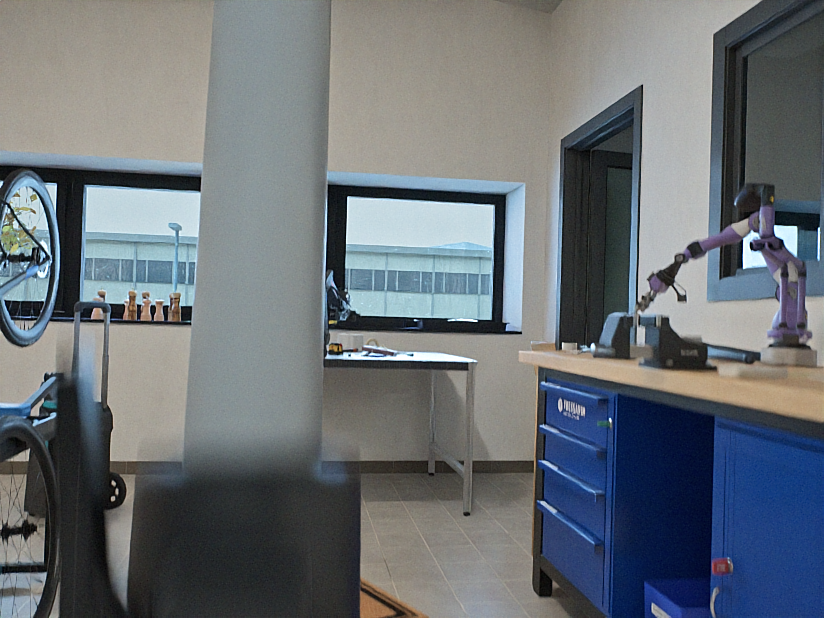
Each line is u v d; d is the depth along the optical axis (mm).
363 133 4572
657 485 1994
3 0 4241
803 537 1232
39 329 2826
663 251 3205
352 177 4721
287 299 178
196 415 172
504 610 2425
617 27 3753
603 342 1711
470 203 5148
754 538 1363
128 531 3184
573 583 2241
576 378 2269
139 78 4359
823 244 2266
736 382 1370
